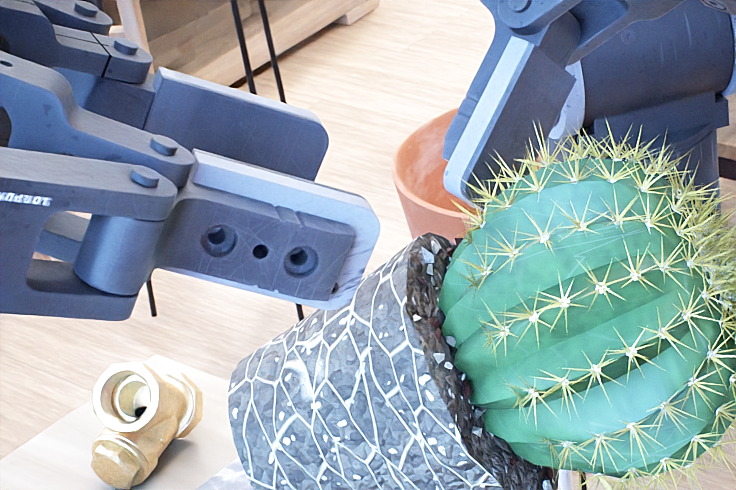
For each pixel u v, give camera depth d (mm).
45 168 303
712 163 778
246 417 416
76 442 795
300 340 416
